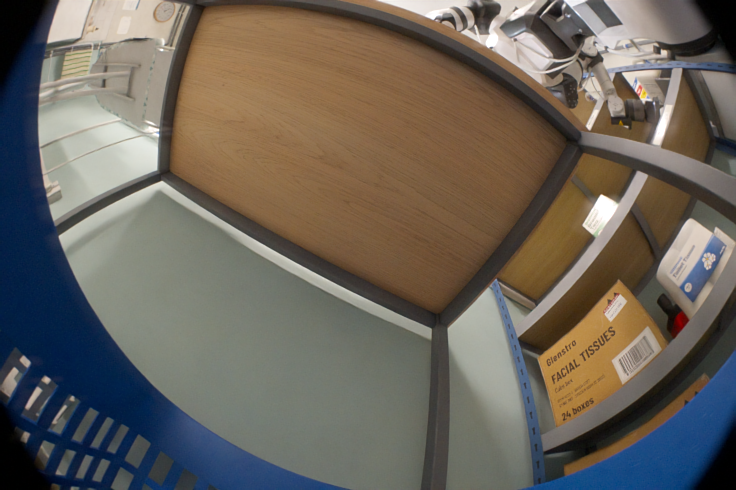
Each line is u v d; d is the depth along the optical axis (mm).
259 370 336
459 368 528
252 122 408
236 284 450
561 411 371
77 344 56
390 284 536
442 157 382
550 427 427
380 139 388
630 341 279
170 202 517
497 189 386
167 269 376
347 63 328
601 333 379
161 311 307
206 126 426
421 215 442
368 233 483
